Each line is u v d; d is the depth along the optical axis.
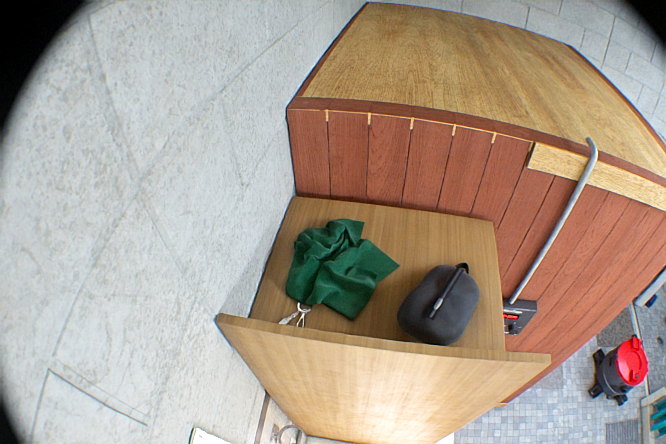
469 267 0.763
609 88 1.059
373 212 0.855
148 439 0.338
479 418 2.237
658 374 2.274
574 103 0.851
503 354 0.502
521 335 1.370
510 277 1.067
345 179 0.857
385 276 0.743
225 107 0.452
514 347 1.469
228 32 0.388
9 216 0.137
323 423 1.096
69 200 0.203
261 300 0.707
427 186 0.835
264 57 0.536
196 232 0.443
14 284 0.148
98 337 0.256
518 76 0.920
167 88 0.303
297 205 0.867
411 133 0.721
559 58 1.189
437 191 0.842
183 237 0.410
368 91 0.762
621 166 0.657
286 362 0.624
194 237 0.439
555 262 0.971
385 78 0.815
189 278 0.445
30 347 0.164
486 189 0.807
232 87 0.454
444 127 0.693
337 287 0.716
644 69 1.359
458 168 0.774
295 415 1.057
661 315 2.667
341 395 0.752
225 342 0.579
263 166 0.658
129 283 0.305
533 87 0.876
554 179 0.734
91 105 0.199
